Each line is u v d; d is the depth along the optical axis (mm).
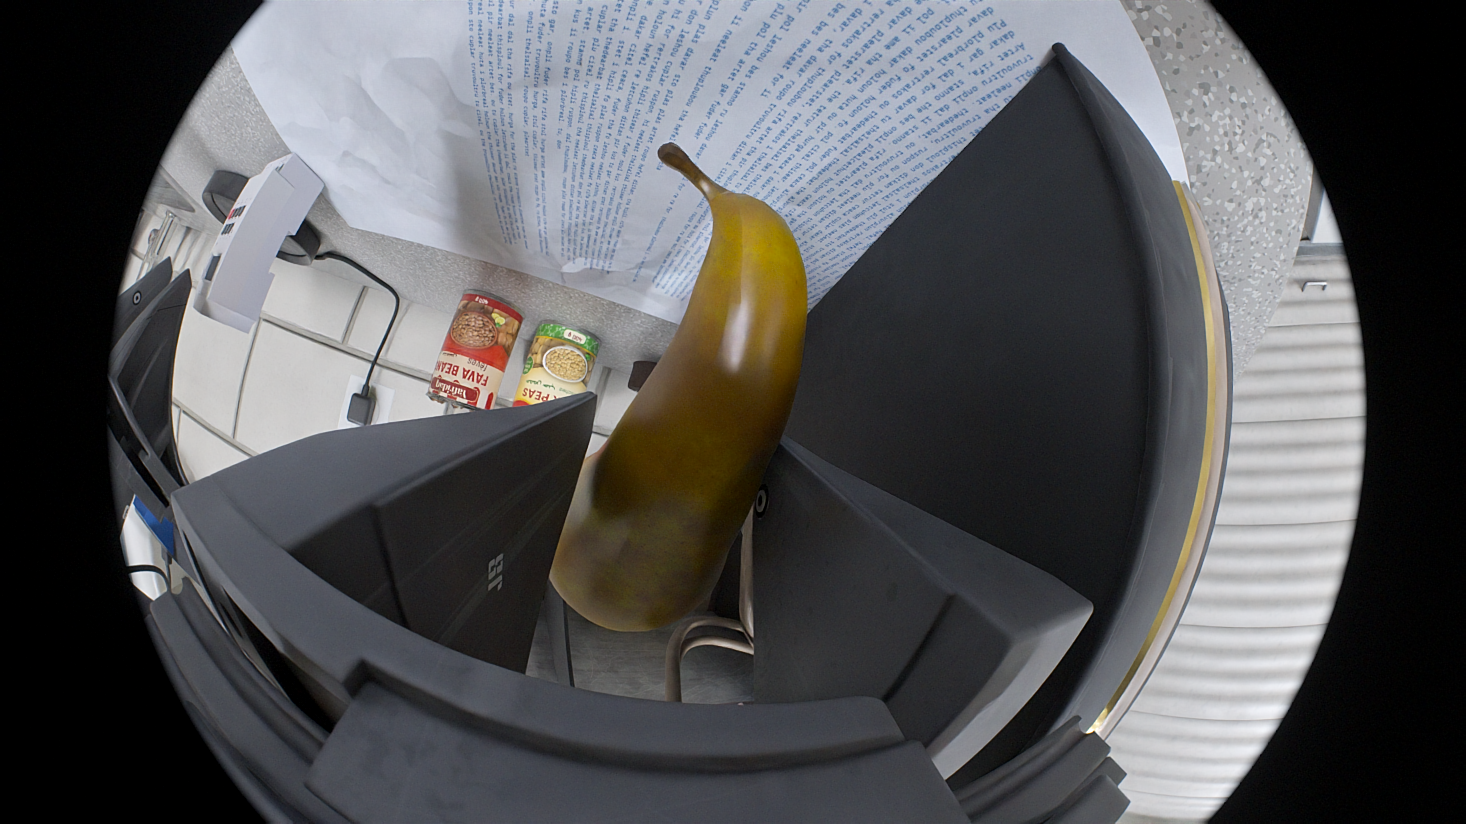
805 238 139
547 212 147
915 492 89
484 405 281
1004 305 62
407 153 91
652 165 111
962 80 50
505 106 78
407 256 204
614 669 315
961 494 72
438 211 143
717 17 50
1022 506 53
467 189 126
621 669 320
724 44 59
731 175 111
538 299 271
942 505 78
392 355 328
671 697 129
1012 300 60
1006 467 59
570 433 68
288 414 224
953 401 79
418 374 354
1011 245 58
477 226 161
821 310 178
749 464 66
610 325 306
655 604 80
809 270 162
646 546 71
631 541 71
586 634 373
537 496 55
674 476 63
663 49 61
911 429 95
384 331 319
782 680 51
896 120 71
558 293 251
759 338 55
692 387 59
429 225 158
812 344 186
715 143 97
